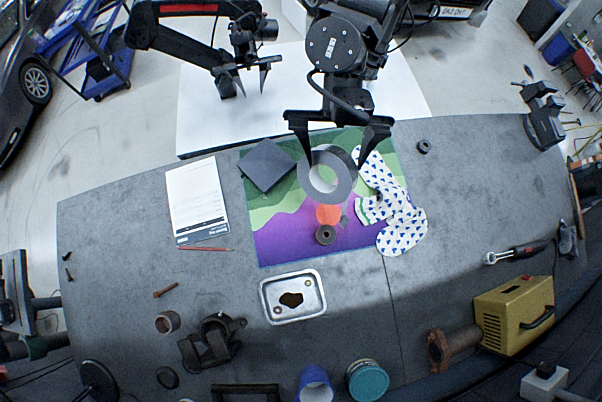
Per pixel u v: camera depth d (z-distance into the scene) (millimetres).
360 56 219
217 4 363
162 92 1681
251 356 490
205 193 563
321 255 536
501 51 1866
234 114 653
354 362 480
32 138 1656
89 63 1340
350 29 193
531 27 1880
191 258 536
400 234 537
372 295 518
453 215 555
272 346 495
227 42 1786
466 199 564
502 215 554
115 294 514
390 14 217
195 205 557
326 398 409
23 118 1336
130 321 500
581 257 517
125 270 527
